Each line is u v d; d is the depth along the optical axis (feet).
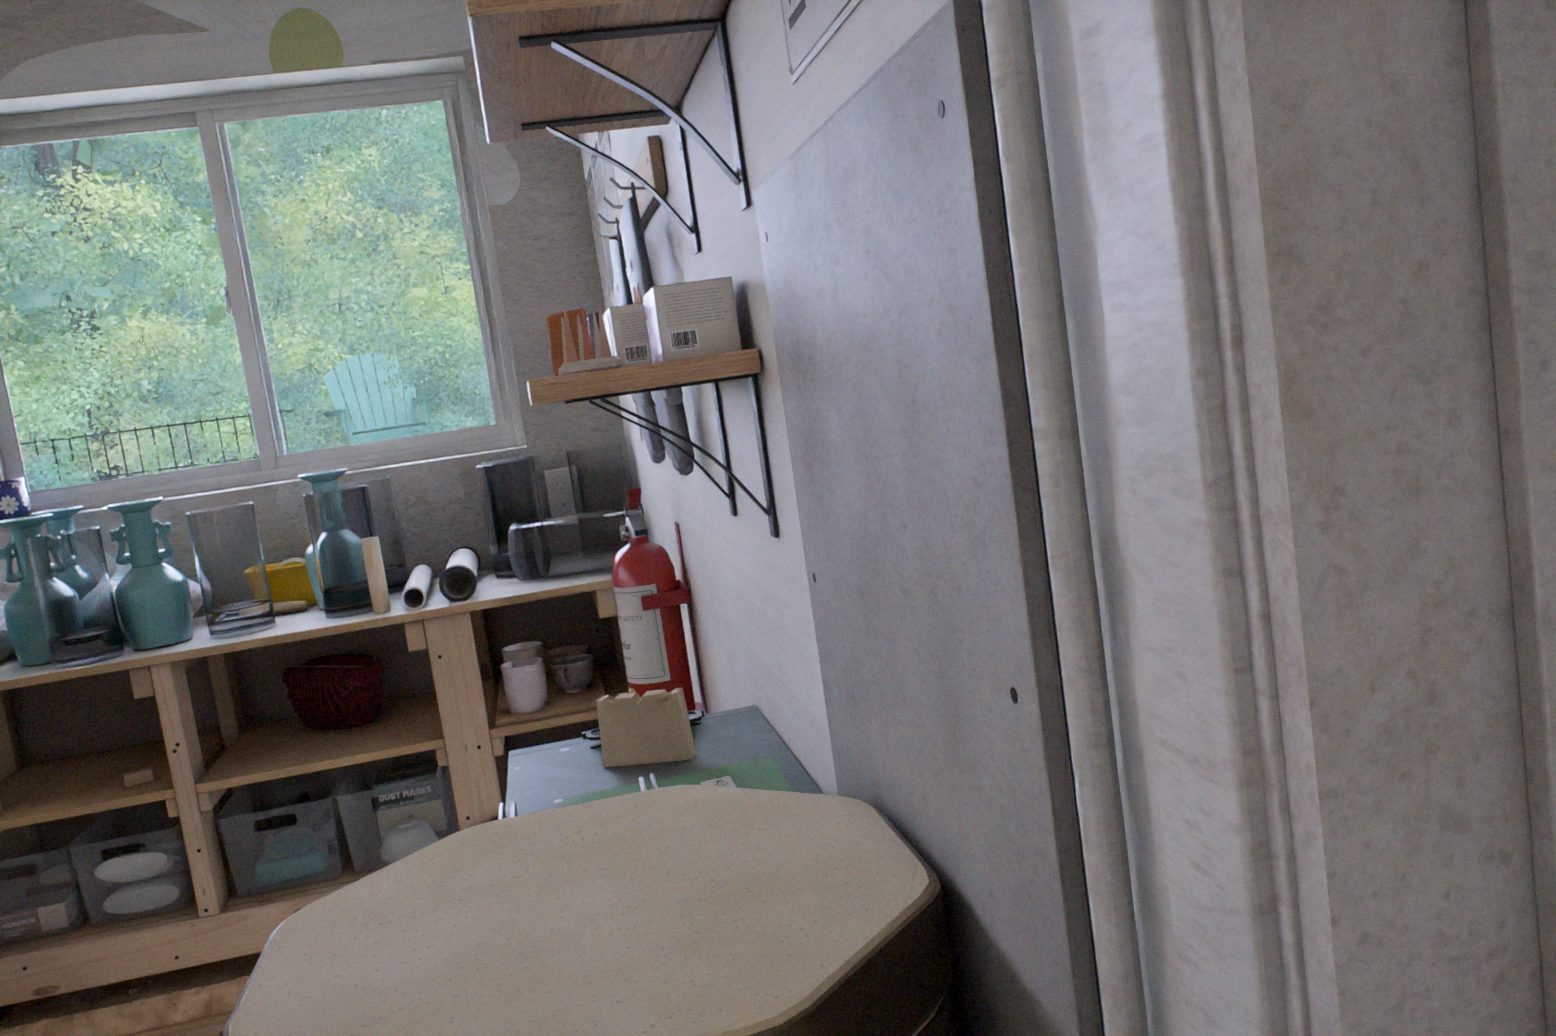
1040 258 1.599
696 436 5.678
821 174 2.613
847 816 2.876
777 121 3.132
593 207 9.466
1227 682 1.336
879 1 2.218
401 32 9.547
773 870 2.624
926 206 2.007
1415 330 1.250
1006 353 1.819
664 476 7.439
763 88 3.226
